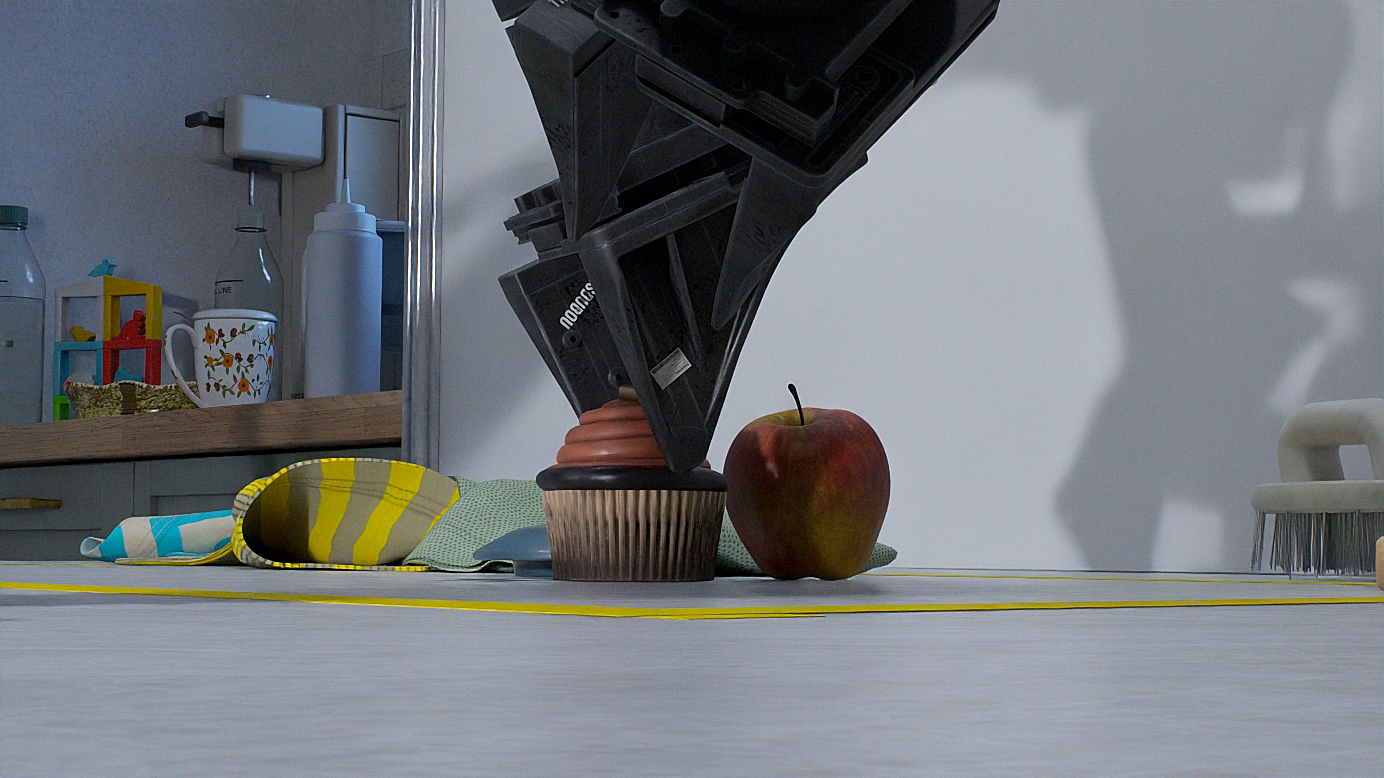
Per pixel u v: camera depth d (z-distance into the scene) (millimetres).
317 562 1061
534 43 620
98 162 2851
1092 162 1150
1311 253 1047
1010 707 172
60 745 135
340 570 1010
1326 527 873
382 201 2889
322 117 2862
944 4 637
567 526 738
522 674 211
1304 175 1052
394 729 148
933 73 624
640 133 734
